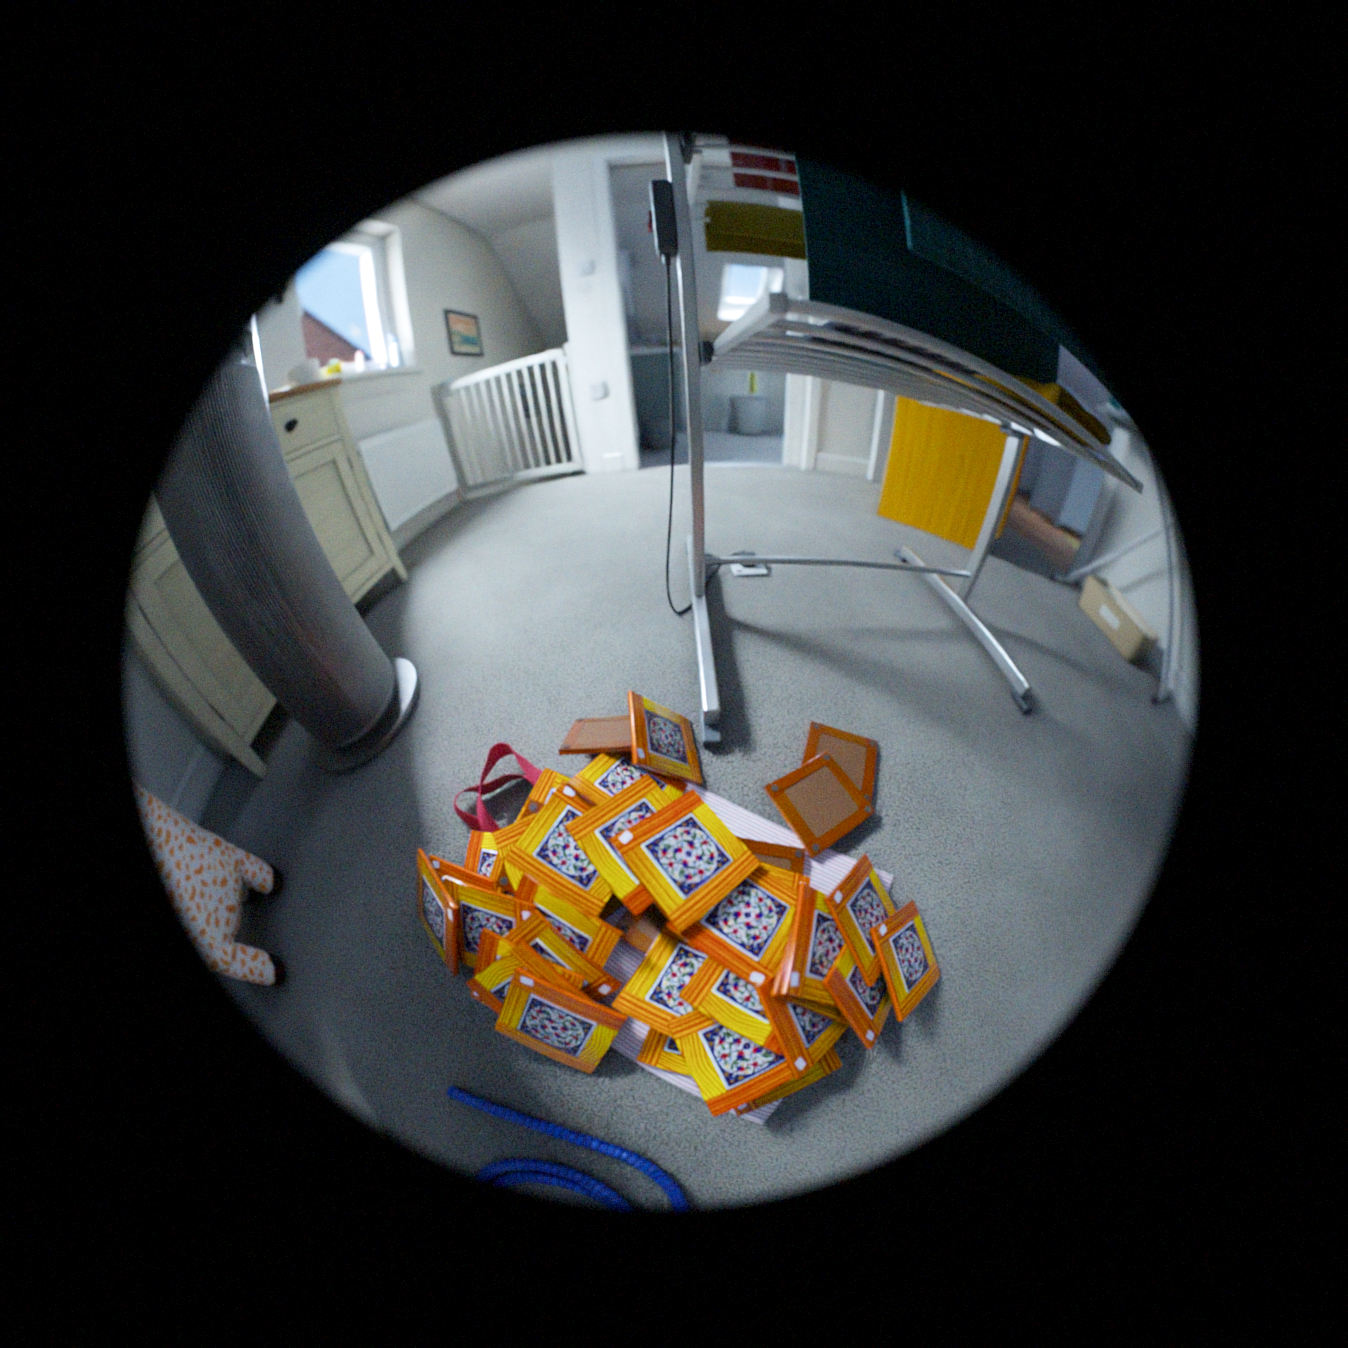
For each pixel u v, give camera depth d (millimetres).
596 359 1284
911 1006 165
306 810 390
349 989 198
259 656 283
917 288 152
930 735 441
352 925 269
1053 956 138
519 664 629
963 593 602
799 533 984
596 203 558
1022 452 582
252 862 229
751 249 344
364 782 444
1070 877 202
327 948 230
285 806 388
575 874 297
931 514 988
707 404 3090
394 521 1158
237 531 191
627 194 777
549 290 1813
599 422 1550
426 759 480
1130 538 426
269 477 216
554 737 504
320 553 362
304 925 242
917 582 766
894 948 216
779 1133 111
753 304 146
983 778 368
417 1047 170
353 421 836
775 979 199
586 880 295
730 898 278
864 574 794
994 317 131
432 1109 106
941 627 626
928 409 739
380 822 393
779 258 1417
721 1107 124
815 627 646
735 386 2909
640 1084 176
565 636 678
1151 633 368
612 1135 124
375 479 991
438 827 396
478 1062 176
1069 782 306
